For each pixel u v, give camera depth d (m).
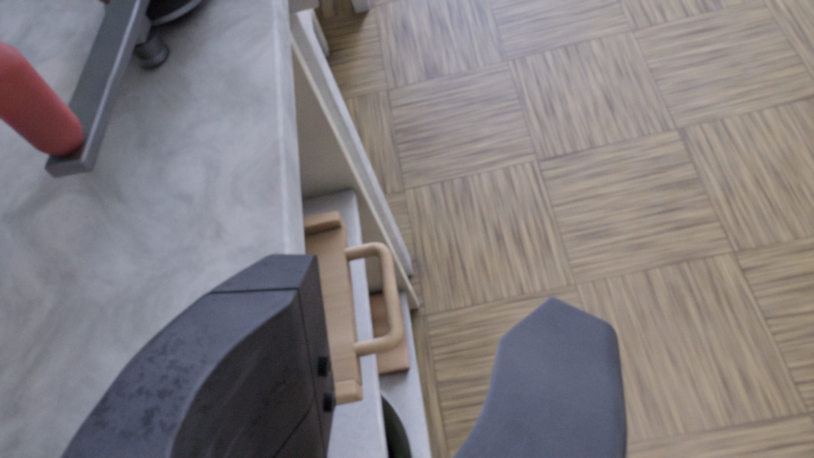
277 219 0.320
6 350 0.312
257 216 0.323
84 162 0.293
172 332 0.120
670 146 1.262
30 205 0.356
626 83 1.356
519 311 1.154
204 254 0.318
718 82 1.314
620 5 1.465
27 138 0.278
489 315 1.161
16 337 0.315
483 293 1.184
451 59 1.482
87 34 0.421
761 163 1.208
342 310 0.567
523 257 1.204
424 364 1.139
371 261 0.981
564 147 1.307
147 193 0.344
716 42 1.364
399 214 1.302
